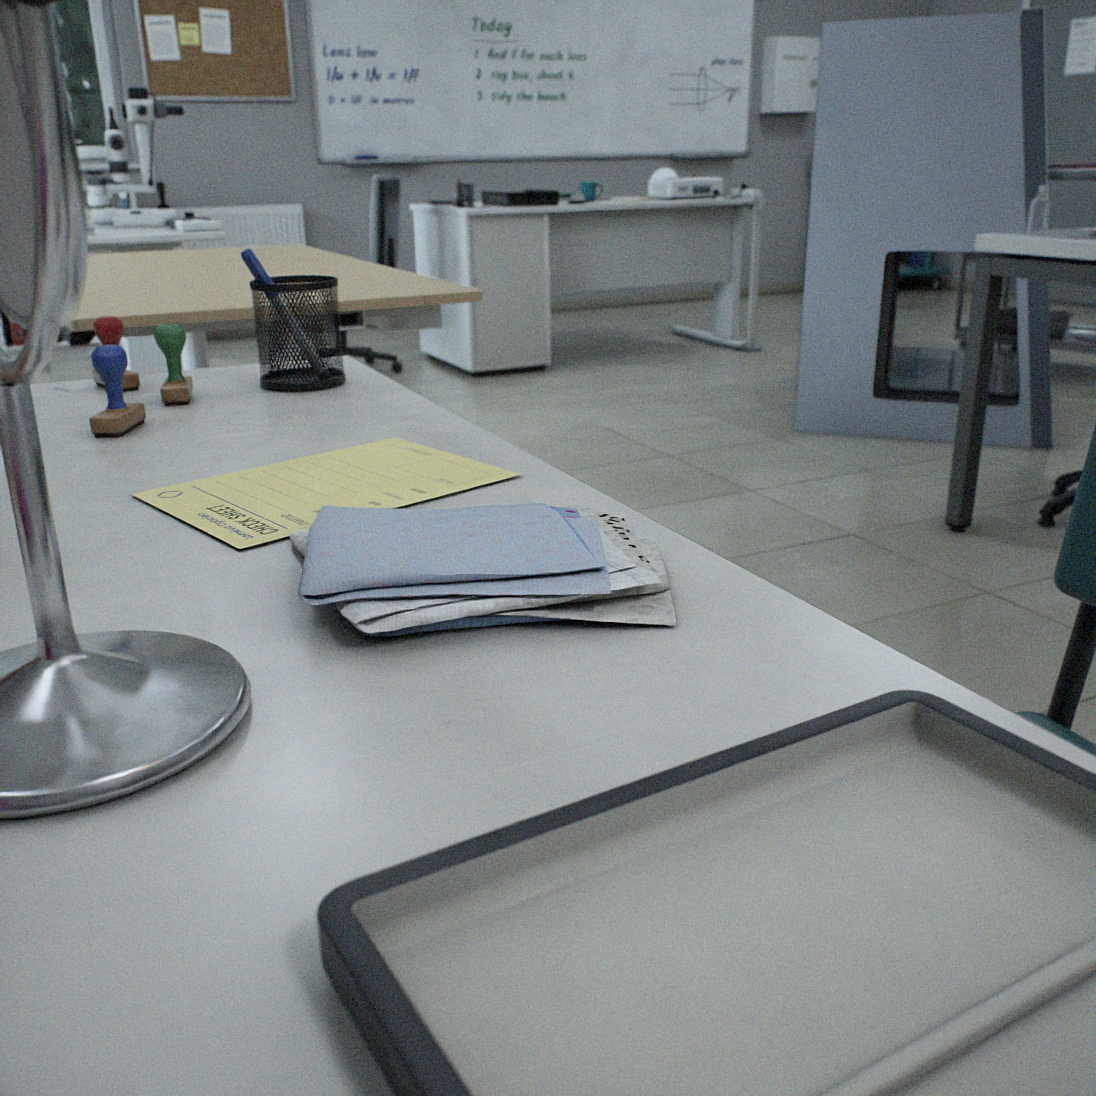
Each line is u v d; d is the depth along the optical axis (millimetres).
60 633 398
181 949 297
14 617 518
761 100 7273
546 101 6638
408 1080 230
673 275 5401
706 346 5707
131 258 2760
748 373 4983
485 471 737
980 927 291
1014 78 3328
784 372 4992
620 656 466
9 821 356
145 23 5598
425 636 489
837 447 3702
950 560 2663
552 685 441
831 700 425
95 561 589
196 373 1114
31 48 255
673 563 571
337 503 674
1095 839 324
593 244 5162
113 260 2711
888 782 358
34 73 258
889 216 3586
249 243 6071
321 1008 275
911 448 3673
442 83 6336
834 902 301
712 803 341
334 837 345
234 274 2314
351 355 5130
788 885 309
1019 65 3312
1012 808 343
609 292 7240
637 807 325
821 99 3548
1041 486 3233
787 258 7770
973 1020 253
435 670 456
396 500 678
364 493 693
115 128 3561
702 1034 257
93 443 840
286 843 342
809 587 2513
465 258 4814
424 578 496
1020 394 3614
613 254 5223
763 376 4910
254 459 786
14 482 377
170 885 323
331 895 283
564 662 461
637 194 7109
